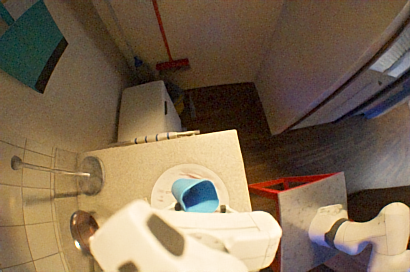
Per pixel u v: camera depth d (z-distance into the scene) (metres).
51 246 0.162
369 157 1.215
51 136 0.291
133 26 0.667
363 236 0.164
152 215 0.071
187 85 1.397
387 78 0.443
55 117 0.314
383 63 0.331
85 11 0.382
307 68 0.641
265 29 0.834
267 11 0.684
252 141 1.346
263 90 1.291
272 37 0.891
